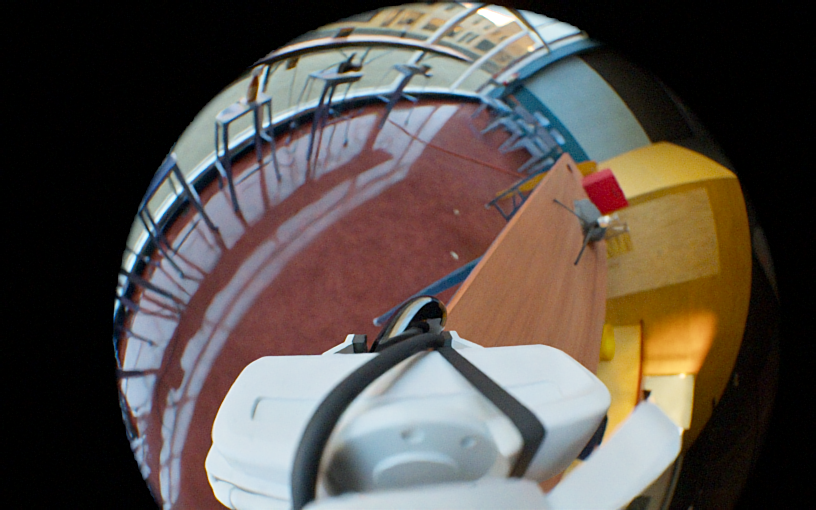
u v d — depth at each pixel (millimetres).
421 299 134
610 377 2172
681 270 1194
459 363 100
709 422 1789
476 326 341
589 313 649
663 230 1101
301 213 1022
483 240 1891
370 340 1270
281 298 971
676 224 935
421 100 1648
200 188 405
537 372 103
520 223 450
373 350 144
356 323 1228
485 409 81
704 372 1569
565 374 100
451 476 68
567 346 519
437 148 1695
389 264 1370
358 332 1232
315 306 1091
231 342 770
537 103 2080
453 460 66
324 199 1107
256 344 870
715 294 923
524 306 418
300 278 1040
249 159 671
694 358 1661
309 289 1072
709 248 724
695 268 1021
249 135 479
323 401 52
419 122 1598
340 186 1167
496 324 367
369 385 69
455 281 560
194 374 571
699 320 1320
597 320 702
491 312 363
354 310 1226
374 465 60
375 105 1280
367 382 67
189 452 406
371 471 62
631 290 1857
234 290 783
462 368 94
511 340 386
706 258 824
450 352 114
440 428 57
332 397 54
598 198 1007
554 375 101
